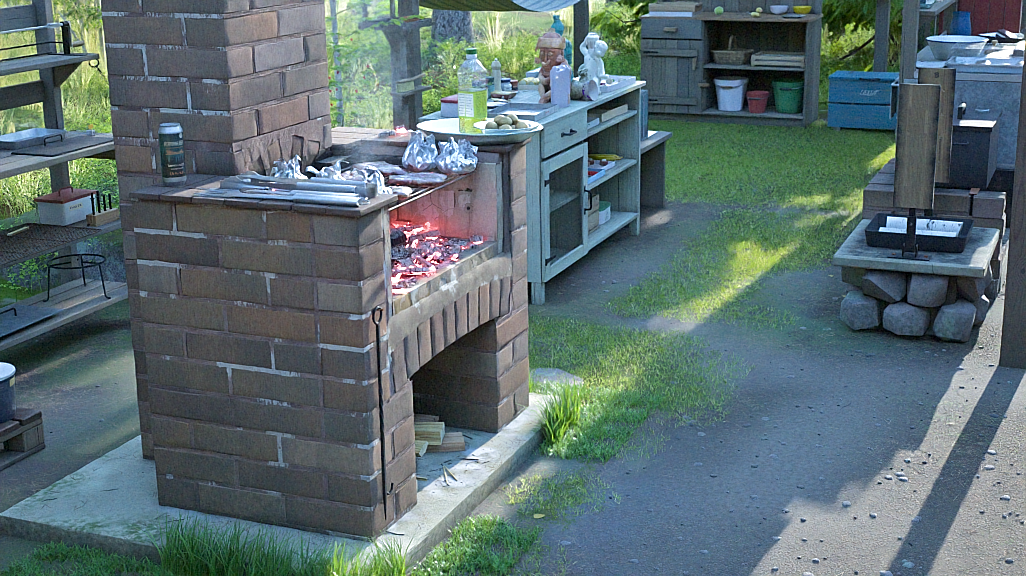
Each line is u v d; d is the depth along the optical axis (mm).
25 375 5457
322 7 4428
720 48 11006
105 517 4057
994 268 6199
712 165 9239
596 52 6749
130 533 3953
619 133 7372
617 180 7443
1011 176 6710
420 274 4118
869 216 6349
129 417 5004
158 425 4055
